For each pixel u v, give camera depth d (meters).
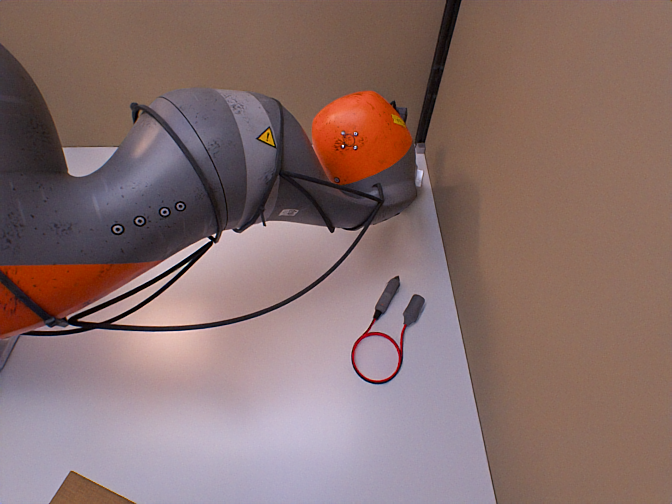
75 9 0.569
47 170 0.224
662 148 0.208
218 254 0.649
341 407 0.502
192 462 0.466
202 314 0.583
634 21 0.227
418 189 0.735
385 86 0.692
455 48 0.576
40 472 0.461
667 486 0.207
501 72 0.414
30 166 0.211
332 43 0.619
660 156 0.209
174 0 0.559
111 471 0.461
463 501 0.440
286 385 0.519
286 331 0.565
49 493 0.449
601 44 0.256
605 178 0.253
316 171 0.340
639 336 0.226
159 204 0.253
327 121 0.397
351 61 0.648
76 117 0.749
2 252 0.199
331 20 0.586
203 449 0.474
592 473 0.270
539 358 0.340
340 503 0.440
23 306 0.216
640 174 0.224
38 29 0.595
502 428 0.421
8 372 0.534
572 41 0.287
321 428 0.487
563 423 0.304
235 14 0.577
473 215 0.506
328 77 0.675
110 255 0.240
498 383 0.431
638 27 0.224
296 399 0.508
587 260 0.273
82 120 0.756
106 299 0.600
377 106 0.389
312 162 0.333
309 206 0.356
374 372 0.529
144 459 0.469
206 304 0.593
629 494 0.235
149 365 0.537
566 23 0.295
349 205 0.380
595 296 0.264
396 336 0.559
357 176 0.412
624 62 0.235
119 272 0.252
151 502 0.442
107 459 0.469
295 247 0.656
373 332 0.551
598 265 0.261
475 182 0.497
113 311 0.588
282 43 0.618
